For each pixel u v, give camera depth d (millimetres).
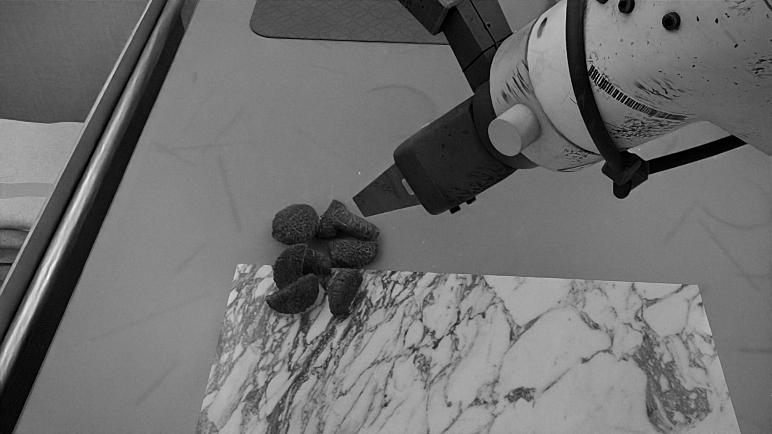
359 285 565
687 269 587
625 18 288
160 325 546
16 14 1077
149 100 918
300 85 745
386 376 518
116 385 512
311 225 583
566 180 655
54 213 687
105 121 792
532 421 496
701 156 363
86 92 1173
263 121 706
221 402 503
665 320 553
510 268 586
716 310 560
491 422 495
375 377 517
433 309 557
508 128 337
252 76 755
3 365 565
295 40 799
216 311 555
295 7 841
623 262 592
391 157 674
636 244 605
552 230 614
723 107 294
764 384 517
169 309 556
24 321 593
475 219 622
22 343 583
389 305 560
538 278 579
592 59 306
